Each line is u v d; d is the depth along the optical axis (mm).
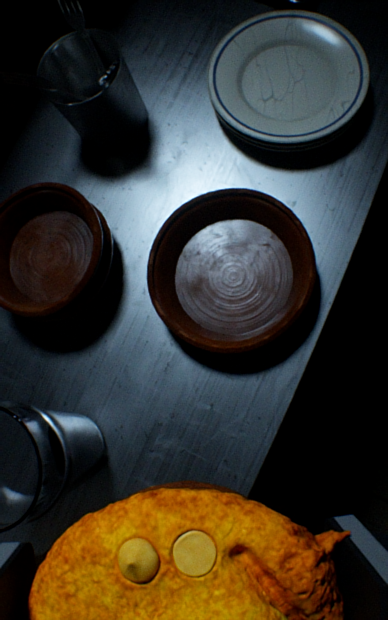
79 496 419
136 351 433
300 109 426
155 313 436
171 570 91
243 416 407
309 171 435
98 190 469
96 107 395
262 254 423
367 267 1295
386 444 1206
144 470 413
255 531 94
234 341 390
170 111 471
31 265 431
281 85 433
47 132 492
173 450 412
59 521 418
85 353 441
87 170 475
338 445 1228
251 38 438
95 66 431
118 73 382
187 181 454
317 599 90
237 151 451
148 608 90
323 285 415
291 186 435
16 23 424
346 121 400
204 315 422
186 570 91
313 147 418
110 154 474
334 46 422
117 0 511
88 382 436
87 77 452
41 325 454
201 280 428
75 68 433
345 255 416
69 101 452
